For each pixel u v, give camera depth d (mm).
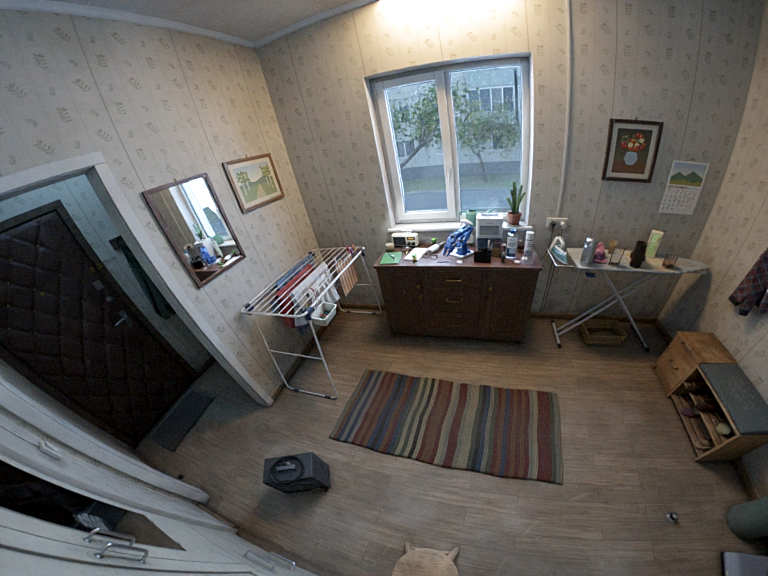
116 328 1633
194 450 1669
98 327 1499
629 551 770
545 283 2118
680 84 875
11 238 929
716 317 1243
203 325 1418
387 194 2051
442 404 1782
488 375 1926
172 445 1702
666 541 737
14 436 461
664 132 1091
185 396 2159
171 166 1116
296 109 1690
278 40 1333
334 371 2225
